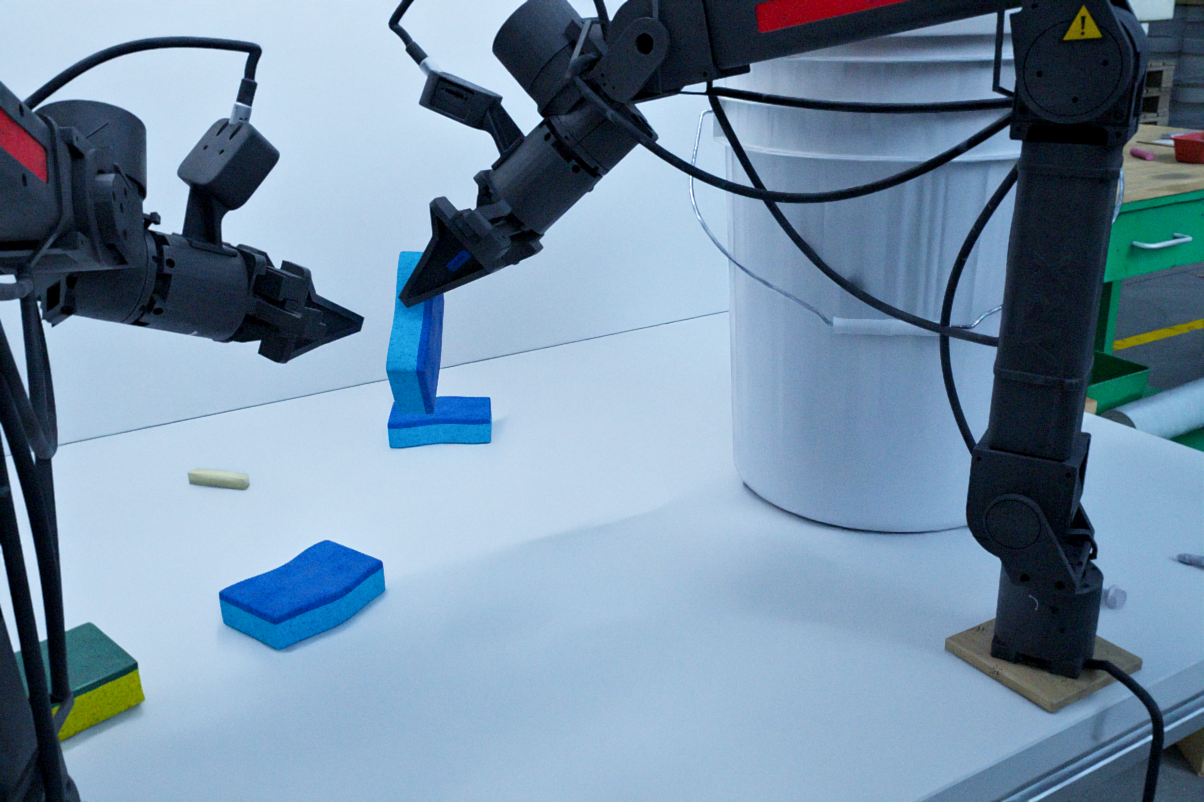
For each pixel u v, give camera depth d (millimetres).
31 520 428
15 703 425
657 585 858
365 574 834
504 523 962
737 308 954
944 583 850
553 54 759
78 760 680
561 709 715
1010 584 723
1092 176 621
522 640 791
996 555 711
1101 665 708
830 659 760
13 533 405
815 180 838
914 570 869
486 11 1257
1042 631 714
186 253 666
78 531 969
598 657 769
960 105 711
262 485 1049
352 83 1204
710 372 1314
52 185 514
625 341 1434
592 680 744
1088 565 732
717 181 733
